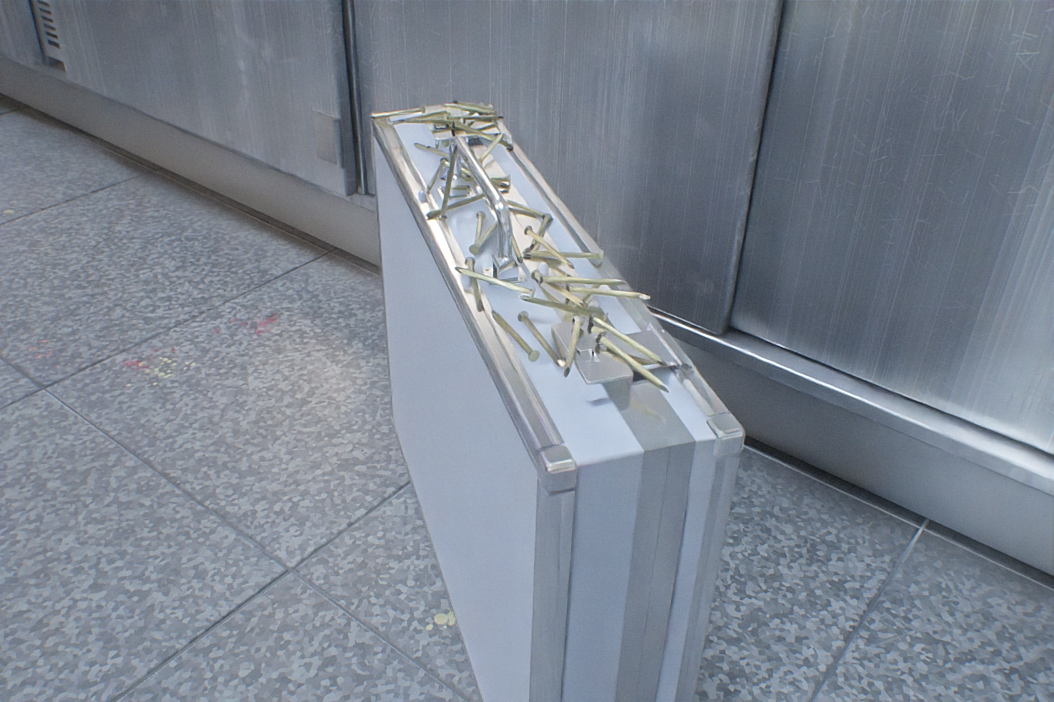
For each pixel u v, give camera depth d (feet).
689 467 1.491
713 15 2.564
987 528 2.811
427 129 2.419
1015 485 2.696
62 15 4.560
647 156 2.895
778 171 2.718
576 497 1.456
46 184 4.740
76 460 3.057
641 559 1.577
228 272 4.069
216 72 3.967
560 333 1.635
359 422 3.250
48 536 2.782
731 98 2.636
